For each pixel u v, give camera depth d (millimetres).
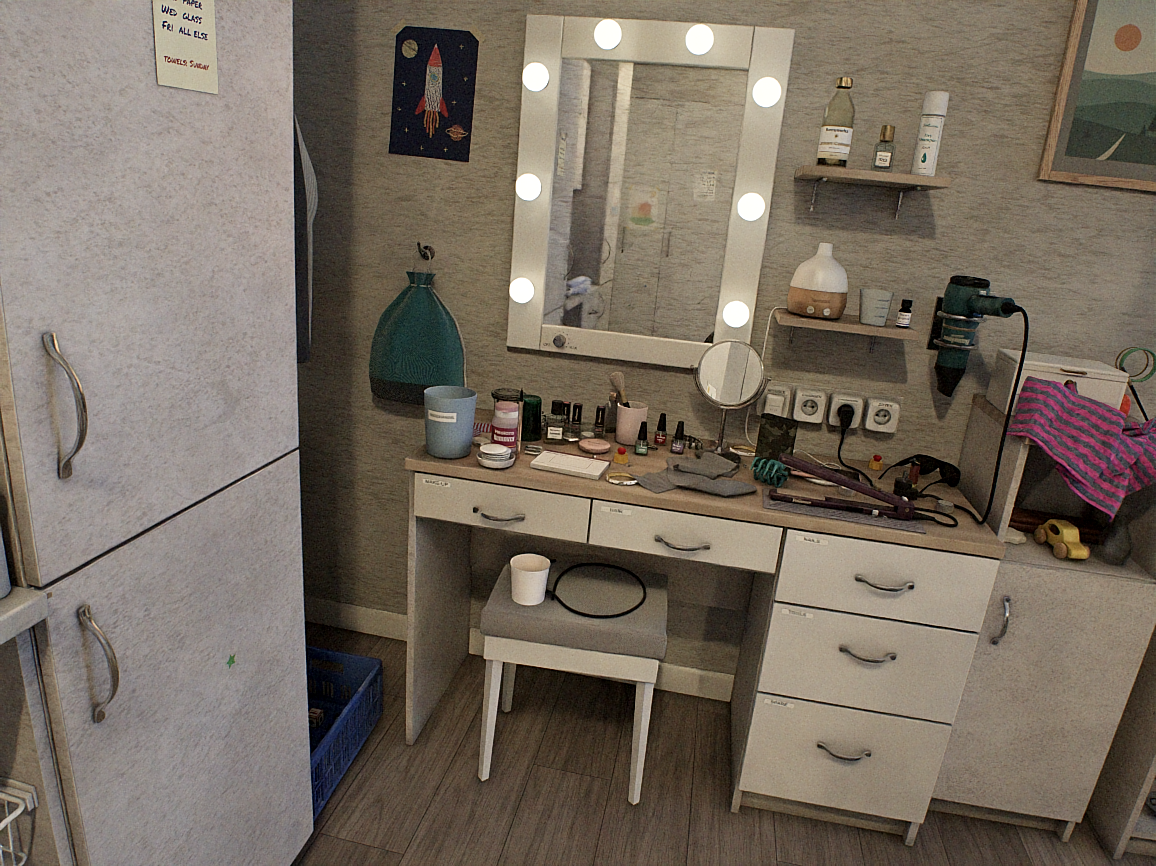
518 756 1829
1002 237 1667
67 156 707
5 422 696
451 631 2032
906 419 1818
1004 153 1620
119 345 810
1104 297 1659
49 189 693
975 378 1761
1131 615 1493
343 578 2256
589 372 1936
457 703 2002
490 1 1735
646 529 1535
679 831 1643
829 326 1599
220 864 1136
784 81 1633
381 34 1801
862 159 1679
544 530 1579
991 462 1605
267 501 1147
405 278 1960
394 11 1781
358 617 2270
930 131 1484
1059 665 1550
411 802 1656
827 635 1524
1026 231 1654
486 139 1824
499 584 1713
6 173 646
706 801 1736
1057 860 1627
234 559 1080
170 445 914
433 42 1782
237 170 966
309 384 2098
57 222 708
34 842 832
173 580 951
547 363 1951
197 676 1026
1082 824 1738
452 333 1905
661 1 1667
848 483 1485
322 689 1923
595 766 1818
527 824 1626
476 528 2083
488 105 1801
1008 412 1388
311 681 2032
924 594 1462
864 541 1456
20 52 640
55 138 691
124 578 863
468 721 1936
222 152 931
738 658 2068
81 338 757
